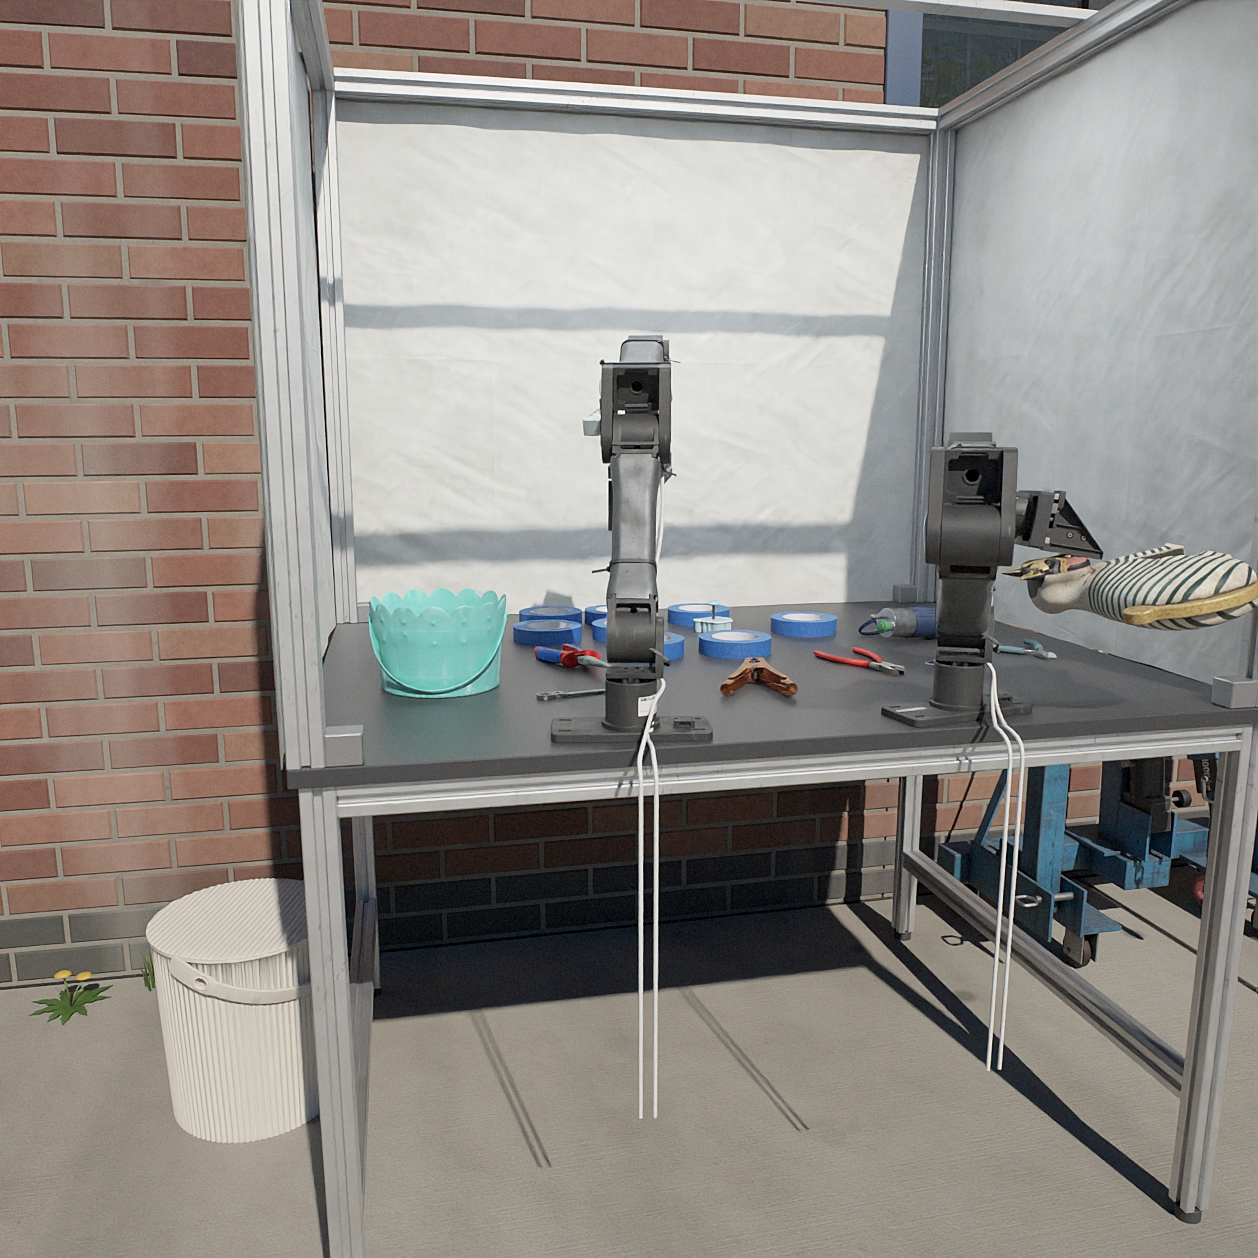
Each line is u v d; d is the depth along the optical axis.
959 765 1.275
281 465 1.043
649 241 2.032
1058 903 2.208
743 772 1.226
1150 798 2.322
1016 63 1.796
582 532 2.107
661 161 2.011
